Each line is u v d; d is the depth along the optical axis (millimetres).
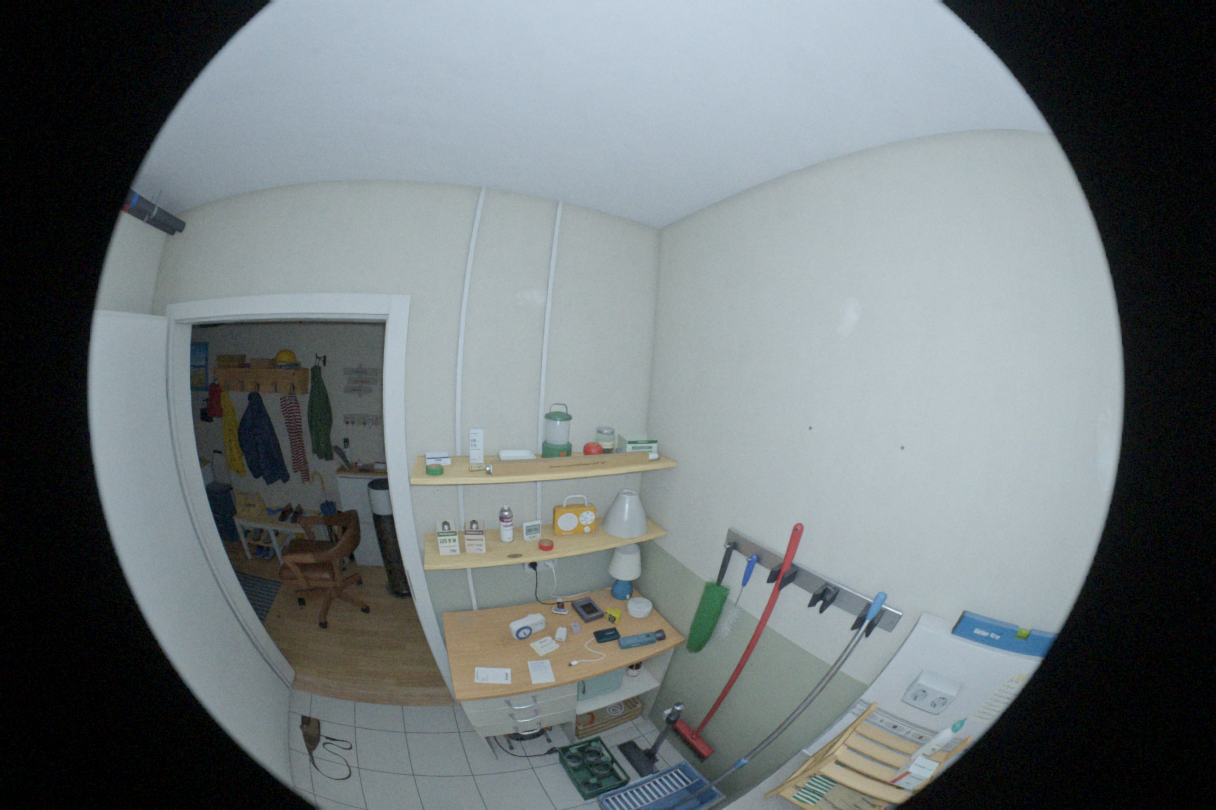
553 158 749
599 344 1163
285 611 1034
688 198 935
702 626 805
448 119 521
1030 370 183
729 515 871
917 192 354
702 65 357
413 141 578
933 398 392
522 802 418
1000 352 249
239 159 280
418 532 924
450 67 345
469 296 940
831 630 490
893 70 167
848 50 185
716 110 487
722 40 279
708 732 701
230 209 423
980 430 290
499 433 1033
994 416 262
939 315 372
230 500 1296
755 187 774
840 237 562
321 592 1339
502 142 655
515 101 493
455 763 570
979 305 284
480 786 464
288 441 1781
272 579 1234
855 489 537
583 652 872
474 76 389
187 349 452
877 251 483
